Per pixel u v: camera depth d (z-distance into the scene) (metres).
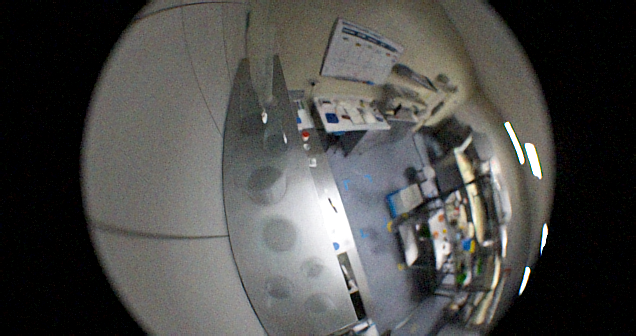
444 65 1.225
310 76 1.339
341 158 2.402
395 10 0.574
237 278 0.176
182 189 0.112
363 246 1.818
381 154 2.704
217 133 0.261
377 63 1.280
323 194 1.099
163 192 0.075
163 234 0.059
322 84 1.492
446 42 0.778
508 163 1.226
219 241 0.174
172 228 0.076
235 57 0.381
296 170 0.311
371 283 1.556
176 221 0.086
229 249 0.200
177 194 0.100
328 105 1.556
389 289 1.528
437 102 2.138
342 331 0.574
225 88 0.310
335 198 1.108
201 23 0.081
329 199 1.077
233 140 0.304
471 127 2.559
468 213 1.802
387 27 0.801
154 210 0.056
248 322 0.111
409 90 1.832
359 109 1.742
